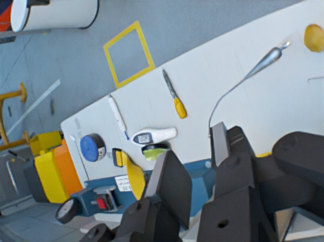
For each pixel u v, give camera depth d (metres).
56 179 1.498
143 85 0.704
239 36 0.509
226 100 0.563
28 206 1.942
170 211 0.095
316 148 0.055
